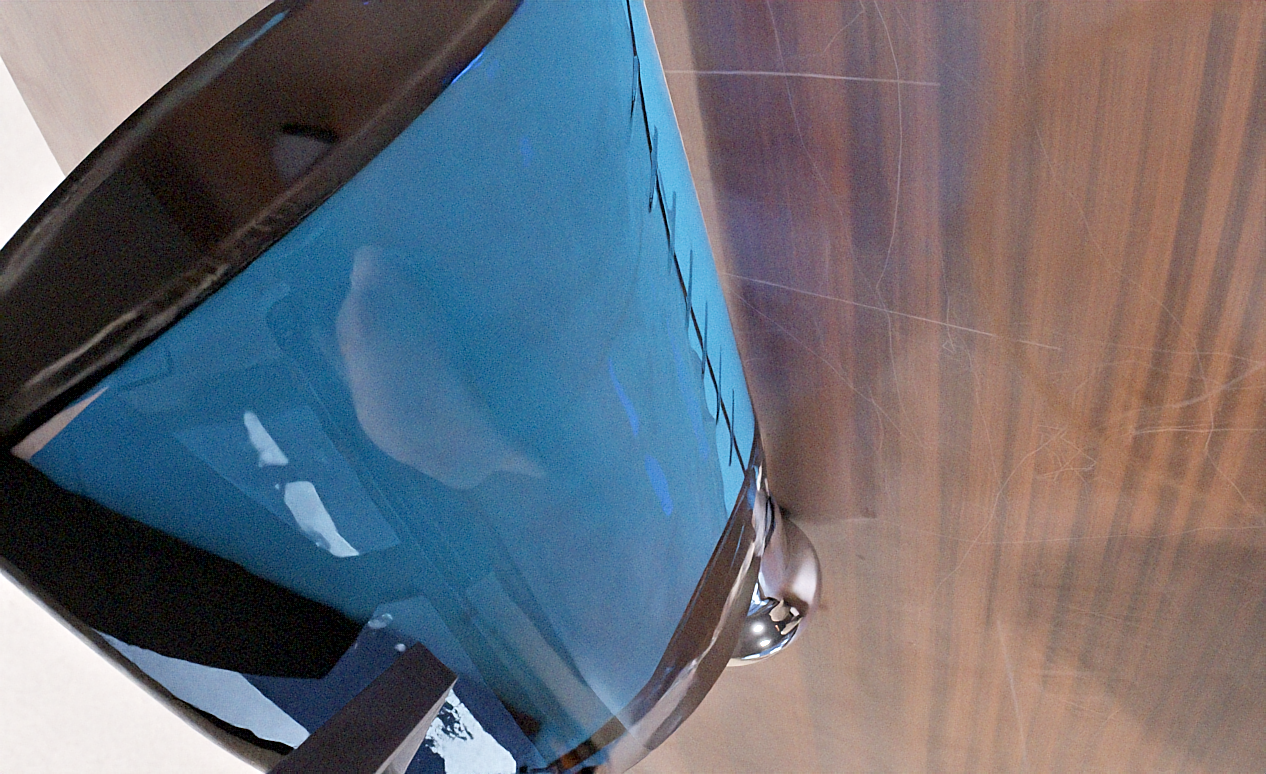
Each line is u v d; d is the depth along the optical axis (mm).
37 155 326
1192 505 129
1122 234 112
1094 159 109
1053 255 119
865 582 185
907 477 160
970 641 178
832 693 222
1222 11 91
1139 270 113
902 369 145
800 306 150
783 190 138
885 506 167
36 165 326
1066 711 175
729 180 142
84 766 382
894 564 176
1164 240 109
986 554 160
